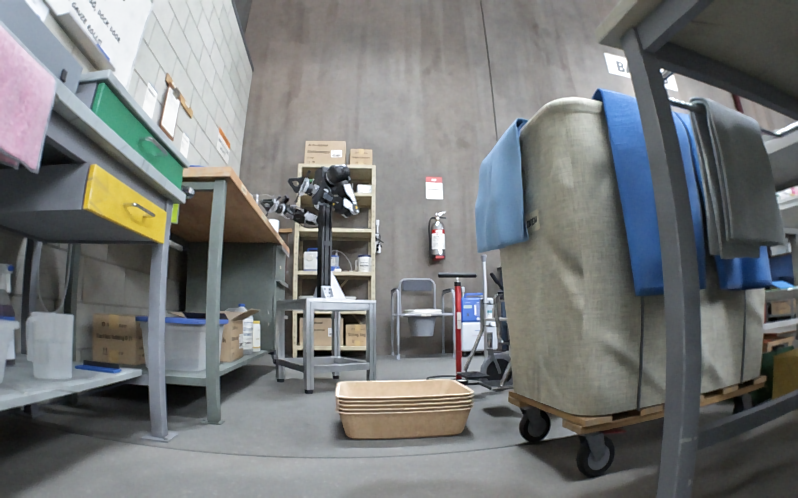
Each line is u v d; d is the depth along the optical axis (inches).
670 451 18.31
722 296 32.67
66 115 22.85
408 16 192.14
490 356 77.42
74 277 49.99
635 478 28.58
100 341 55.06
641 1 19.31
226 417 53.78
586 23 209.46
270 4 183.54
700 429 18.64
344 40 184.94
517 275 42.41
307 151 157.33
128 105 31.17
